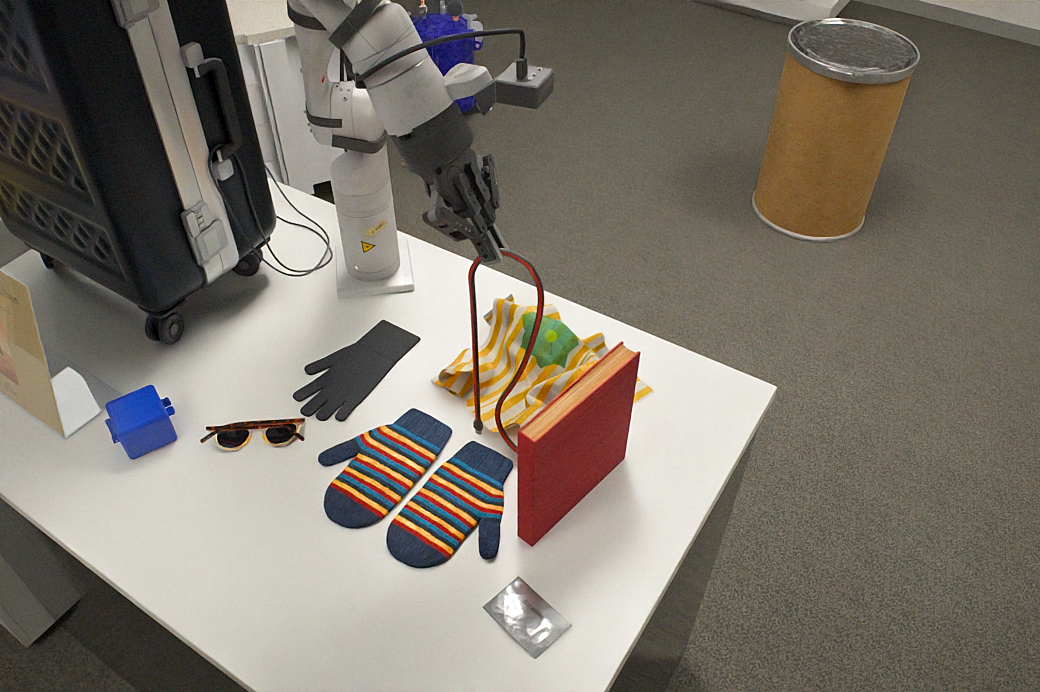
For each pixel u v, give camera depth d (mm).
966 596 1956
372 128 1180
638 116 3600
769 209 2996
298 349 1285
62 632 1887
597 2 4509
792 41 2676
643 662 1177
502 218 3056
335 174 1250
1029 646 1860
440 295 1376
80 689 1790
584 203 3125
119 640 1375
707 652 1863
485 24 4294
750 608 1941
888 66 2541
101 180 1049
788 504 2152
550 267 2851
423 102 778
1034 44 4201
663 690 1735
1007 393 2431
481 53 4046
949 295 2752
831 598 1957
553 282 2794
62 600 1506
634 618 964
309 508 1074
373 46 751
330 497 1074
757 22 4335
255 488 1096
